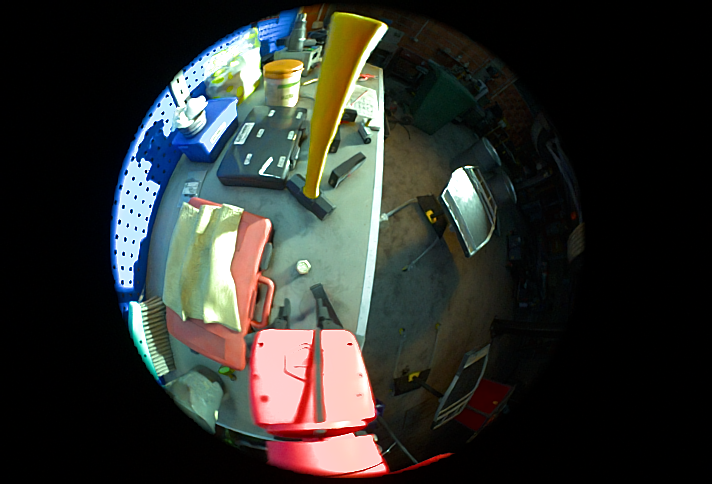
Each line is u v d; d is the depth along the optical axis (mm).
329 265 375
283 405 61
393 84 2196
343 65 74
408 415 1152
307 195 327
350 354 119
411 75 2158
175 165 270
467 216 815
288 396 69
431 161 1869
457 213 782
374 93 565
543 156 787
